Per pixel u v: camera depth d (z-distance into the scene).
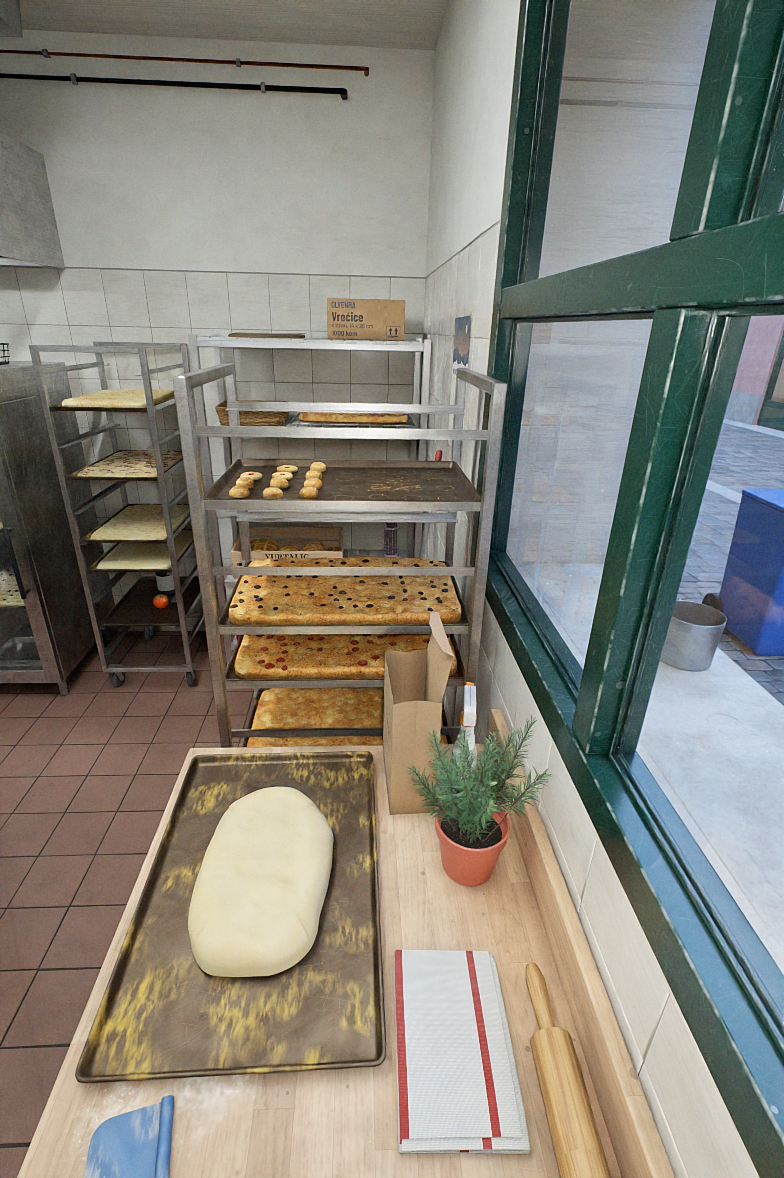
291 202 2.656
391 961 0.866
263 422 2.696
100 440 3.072
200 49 2.410
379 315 2.546
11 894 1.921
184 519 2.958
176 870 1.001
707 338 0.597
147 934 0.895
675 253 0.597
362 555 3.312
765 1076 0.479
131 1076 0.711
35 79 2.387
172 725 2.748
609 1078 0.679
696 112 0.563
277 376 2.977
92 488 3.181
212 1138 0.673
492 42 1.398
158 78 2.444
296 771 1.230
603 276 0.773
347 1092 0.717
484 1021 0.775
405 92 2.504
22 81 2.427
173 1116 0.691
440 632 1.062
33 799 2.304
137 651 3.360
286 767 1.241
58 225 2.651
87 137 2.518
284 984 0.831
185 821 1.100
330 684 1.368
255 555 2.927
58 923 1.832
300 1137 0.676
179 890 0.966
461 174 1.821
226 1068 0.735
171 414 3.033
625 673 0.780
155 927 0.906
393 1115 0.697
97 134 2.515
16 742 2.614
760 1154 0.465
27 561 2.559
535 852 0.964
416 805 1.124
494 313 1.378
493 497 1.162
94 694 2.963
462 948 0.887
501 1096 0.701
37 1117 1.386
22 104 2.459
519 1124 0.678
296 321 2.871
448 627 1.316
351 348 2.506
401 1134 0.670
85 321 2.826
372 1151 0.666
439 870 1.014
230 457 3.113
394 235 2.733
